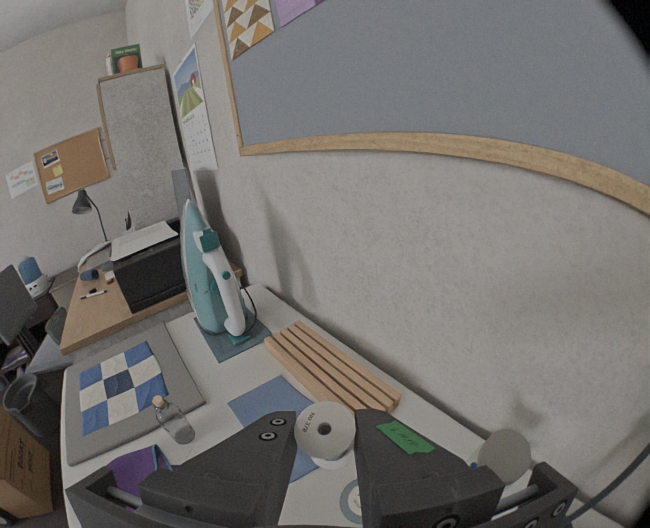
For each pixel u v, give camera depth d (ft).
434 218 0.906
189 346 1.854
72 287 4.975
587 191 0.358
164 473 0.204
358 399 1.195
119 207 6.432
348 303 1.602
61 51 3.610
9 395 3.189
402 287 1.186
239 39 1.232
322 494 0.872
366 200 1.171
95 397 1.411
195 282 1.723
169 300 2.498
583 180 0.329
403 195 0.988
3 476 1.523
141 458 1.035
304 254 1.812
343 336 1.786
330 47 0.831
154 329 2.027
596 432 0.361
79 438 1.118
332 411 0.394
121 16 4.022
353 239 1.353
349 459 0.436
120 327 2.287
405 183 0.955
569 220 0.446
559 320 0.550
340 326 1.772
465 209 0.776
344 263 1.492
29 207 4.881
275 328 1.903
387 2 0.523
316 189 1.438
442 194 0.834
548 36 0.199
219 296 1.774
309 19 0.812
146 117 2.755
